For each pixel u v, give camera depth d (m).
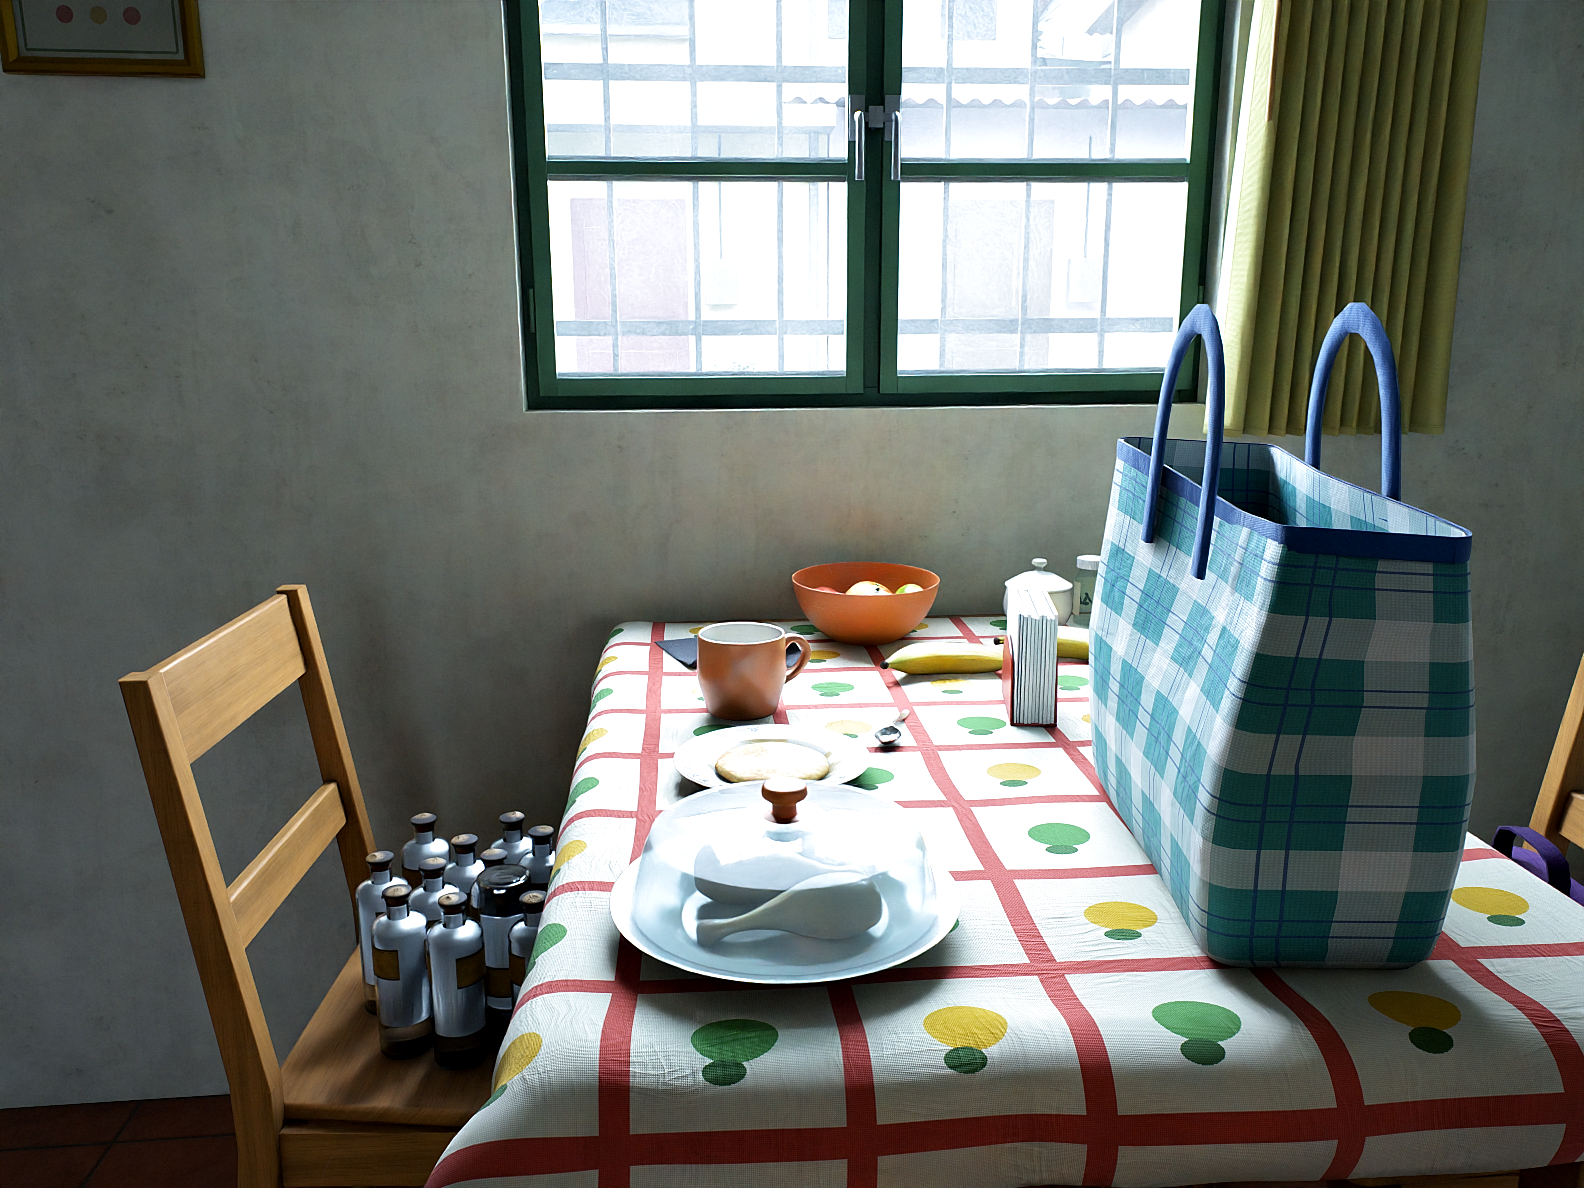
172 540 1.748
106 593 1.757
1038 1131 0.723
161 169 1.643
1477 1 1.645
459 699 1.832
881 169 1.751
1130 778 1.008
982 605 1.865
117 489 1.727
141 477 1.726
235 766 1.826
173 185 1.649
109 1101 1.925
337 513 1.758
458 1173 0.684
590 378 1.772
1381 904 0.808
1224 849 0.803
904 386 1.810
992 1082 0.726
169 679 1.125
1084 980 0.825
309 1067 1.245
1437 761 0.776
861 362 1.798
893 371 1.804
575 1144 0.703
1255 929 0.815
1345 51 1.672
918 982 0.822
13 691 1.777
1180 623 0.951
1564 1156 0.759
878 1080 0.723
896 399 1.837
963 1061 0.734
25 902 1.846
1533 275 1.823
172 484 1.732
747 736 1.255
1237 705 0.783
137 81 1.618
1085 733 1.306
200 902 1.111
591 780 1.175
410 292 1.701
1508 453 1.879
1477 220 1.798
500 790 1.867
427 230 1.686
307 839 1.353
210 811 1.838
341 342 1.708
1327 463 1.860
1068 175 1.766
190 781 1.108
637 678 1.497
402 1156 1.178
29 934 1.857
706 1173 0.709
